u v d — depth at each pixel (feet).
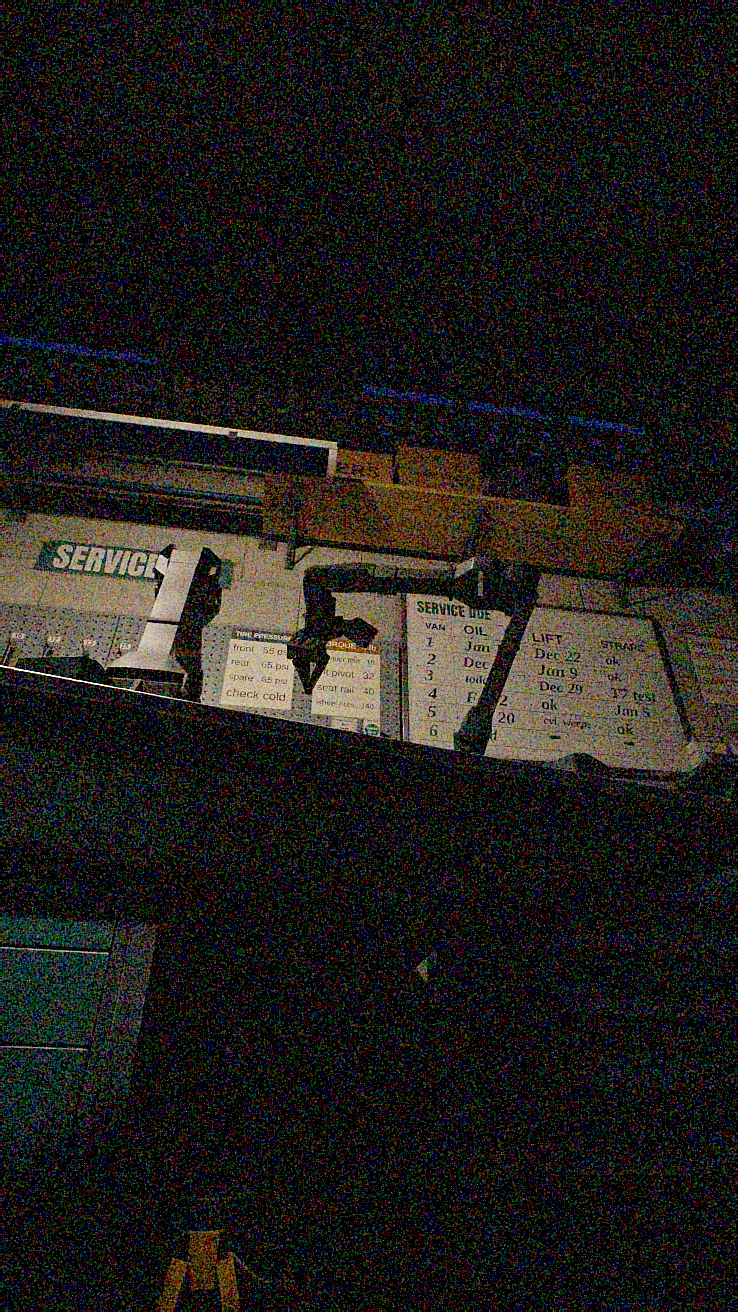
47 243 11.031
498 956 3.753
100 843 2.643
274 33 8.850
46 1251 2.506
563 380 10.979
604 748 6.617
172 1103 4.424
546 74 9.164
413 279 11.543
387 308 11.445
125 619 6.591
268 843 2.602
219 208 10.165
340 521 7.283
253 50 8.998
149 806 2.313
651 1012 3.596
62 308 10.030
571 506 7.706
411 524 7.305
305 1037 4.764
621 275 10.892
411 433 8.313
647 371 10.787
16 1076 2.789
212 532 7.534
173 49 9.022
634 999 3.626
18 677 1.688
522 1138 3.272
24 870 2.739
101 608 6.724
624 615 7.679
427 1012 5.073
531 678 6.974
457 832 2.471
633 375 11.424
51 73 9.268
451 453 7.690
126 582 6.956
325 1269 3.243
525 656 7.128
